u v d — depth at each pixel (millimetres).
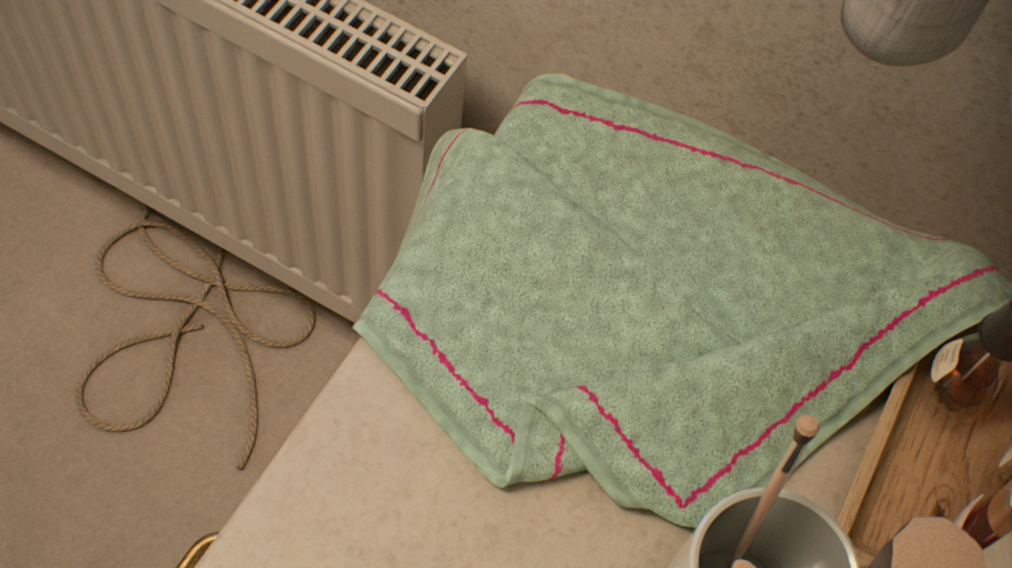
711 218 763
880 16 542
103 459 1450
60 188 1609
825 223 767
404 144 1048
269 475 670
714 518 575
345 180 1145
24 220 1584
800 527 602
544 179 745
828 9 818
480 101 1114
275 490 666
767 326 732
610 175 771
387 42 1019
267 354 1527
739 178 777
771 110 924
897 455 699
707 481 674
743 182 776
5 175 1611
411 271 729
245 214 1342
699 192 771
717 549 663
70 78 1294
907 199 923
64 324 1523
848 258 758
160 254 1569
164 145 1297
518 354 710
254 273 1576
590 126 787
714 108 956
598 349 713
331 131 1095
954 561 470
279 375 1516
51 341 1511
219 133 1211
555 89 796
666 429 679
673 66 942
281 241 1336
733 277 745
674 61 937
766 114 930
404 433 687
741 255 753
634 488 667
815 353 696
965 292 706
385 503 668
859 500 672
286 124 1119
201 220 1407
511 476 665
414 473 677
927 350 704
